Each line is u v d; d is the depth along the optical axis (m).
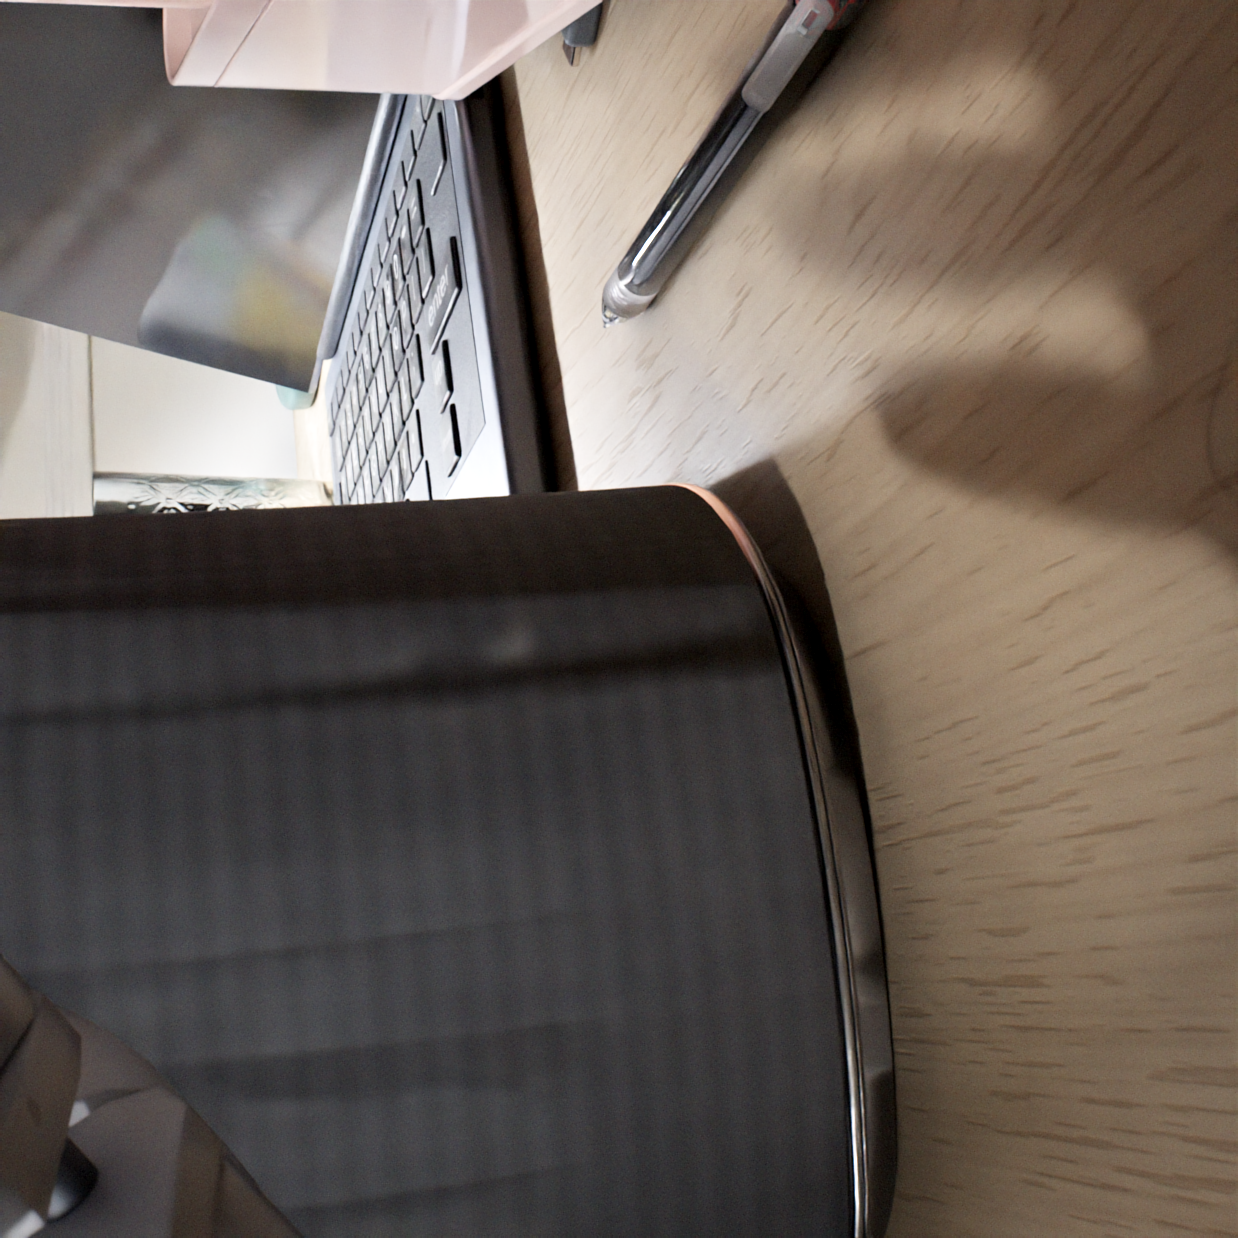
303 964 0.187
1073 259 0.171
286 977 0.186
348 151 0.532
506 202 0.416
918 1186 0.202
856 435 0.226
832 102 0.232
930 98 0.203
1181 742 0.151
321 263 0.606
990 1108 0.185
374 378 0.566
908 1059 0.207
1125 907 0.159
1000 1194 0.181
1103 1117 0.161
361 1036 0.185
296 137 0.531
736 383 0.272
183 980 0.184
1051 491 0.176
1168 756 0.153
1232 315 0.145
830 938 0.201
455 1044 0.187
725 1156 0.190
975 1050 0.189
